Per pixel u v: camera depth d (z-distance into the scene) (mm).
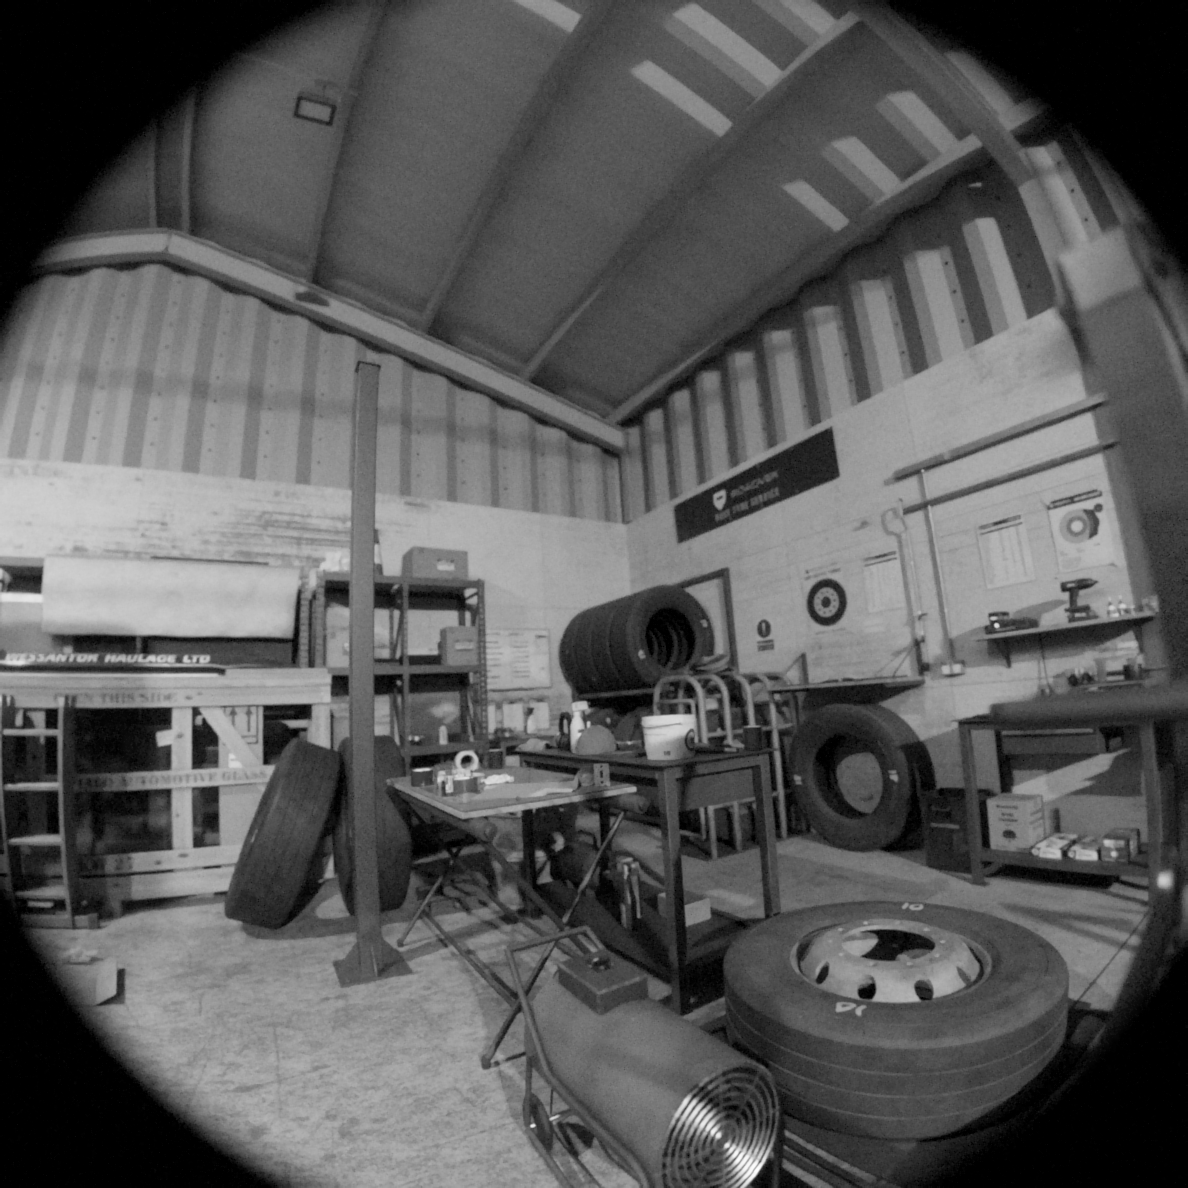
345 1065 1675
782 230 4332
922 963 1496
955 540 3618
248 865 2577
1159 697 388
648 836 4769
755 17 2867
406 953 2604
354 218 4666
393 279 5332
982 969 1548
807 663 4606
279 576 4277
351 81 3332
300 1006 2062
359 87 3541
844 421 4369
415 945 2701
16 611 3370
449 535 5753
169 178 4226
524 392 6378
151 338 4636
